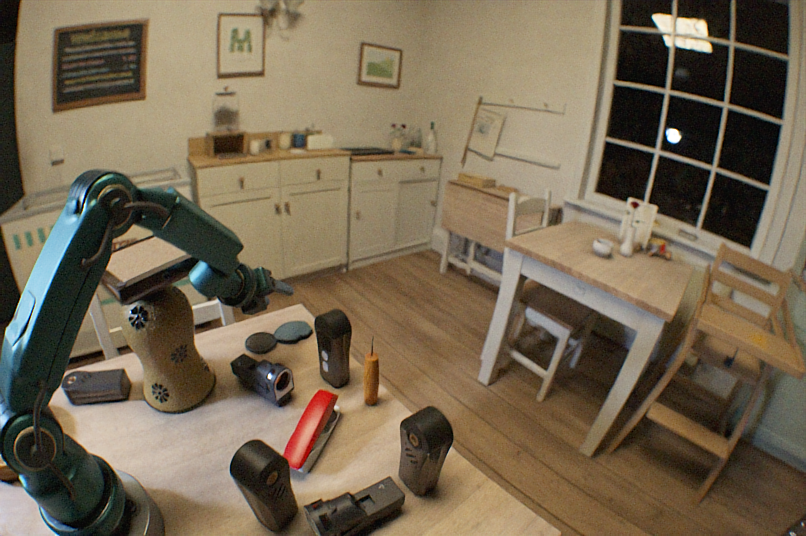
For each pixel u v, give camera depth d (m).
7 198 1.154
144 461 0.347
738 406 1.167
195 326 1.768
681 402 1.476
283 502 0.312
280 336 0.655
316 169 2.111
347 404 0.531
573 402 1.524
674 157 1.633
